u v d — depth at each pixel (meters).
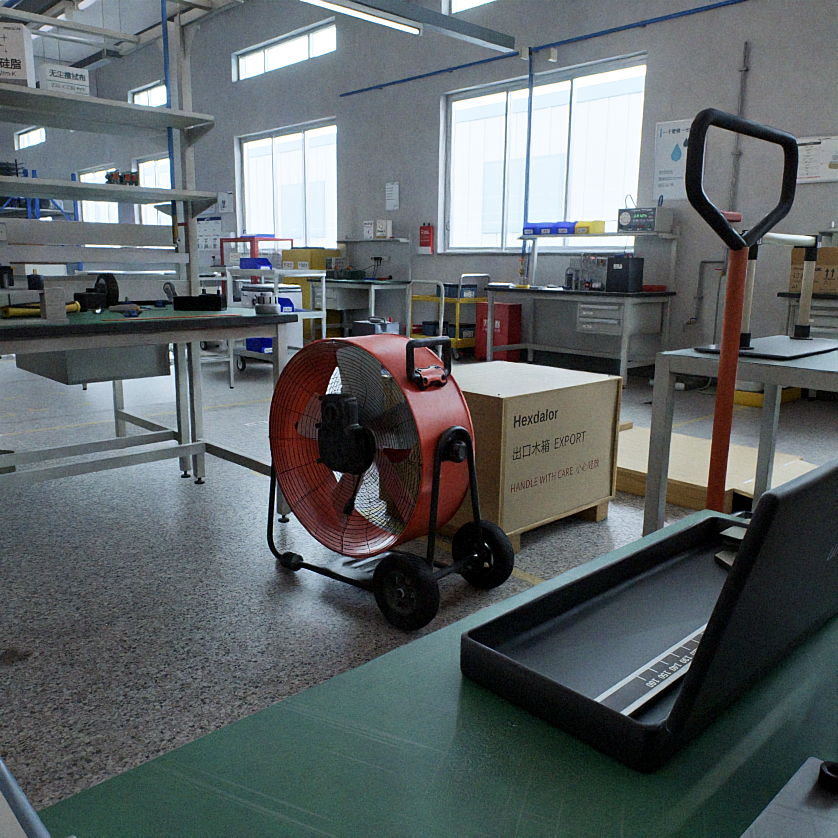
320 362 2.405
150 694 1.707
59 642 1.933
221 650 1.903
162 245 3.145
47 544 2.590
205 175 11.628
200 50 11.266
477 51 7.485
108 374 3.136
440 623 2.059
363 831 0.253
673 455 3.461
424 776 0.281
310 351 2.290
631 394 5.719
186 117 2.789
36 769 1.453
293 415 2.463
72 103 2.561
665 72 6.118
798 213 5.526
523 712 0.321
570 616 0.403
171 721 1.609
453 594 2.240
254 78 10.341
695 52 5.921
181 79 2.990
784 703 0.330
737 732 0.309
